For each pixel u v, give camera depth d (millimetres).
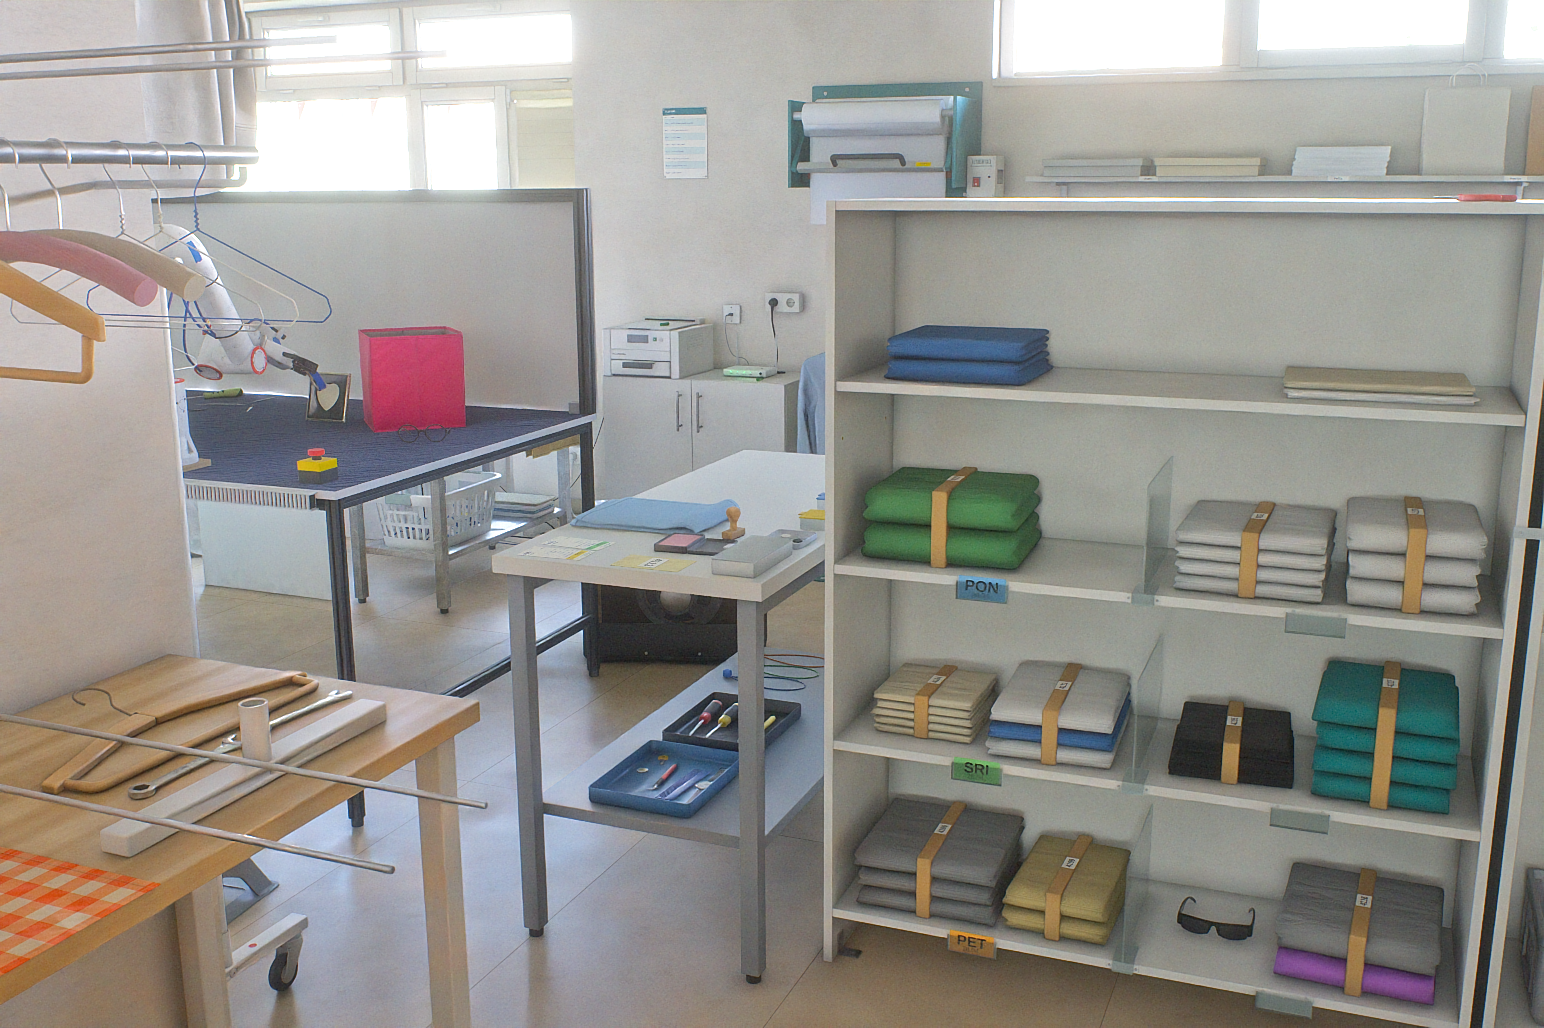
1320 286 2778
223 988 2363
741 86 6220
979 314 3039
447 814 1994
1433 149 5103
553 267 4639
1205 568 2644
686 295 6517
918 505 2830
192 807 1602
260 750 1706
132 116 2052
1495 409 2420
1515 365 2614
